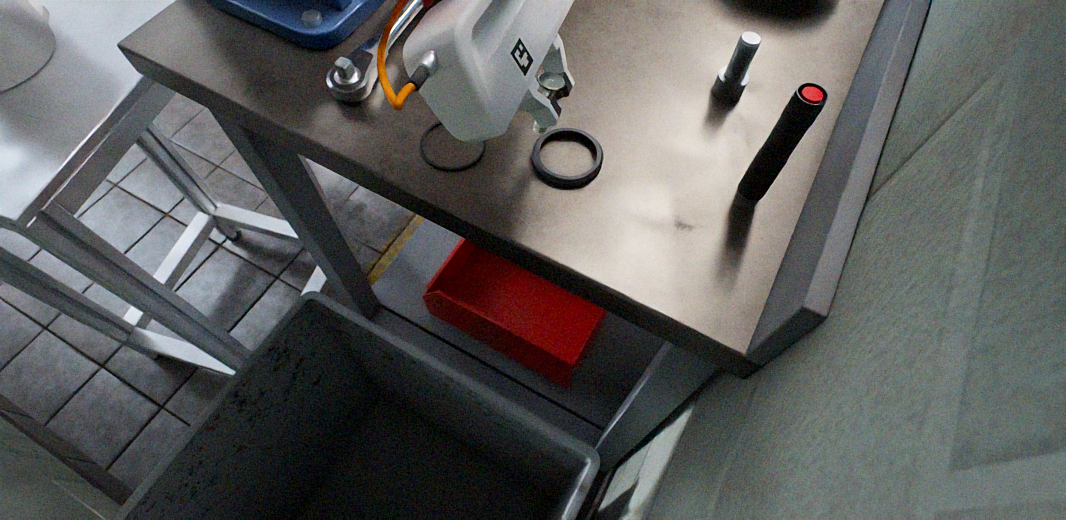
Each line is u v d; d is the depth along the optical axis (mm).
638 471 816
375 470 1218
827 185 436
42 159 614
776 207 491
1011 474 143
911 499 175
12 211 581
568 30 594
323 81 550
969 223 226
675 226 479
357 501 1187
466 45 323
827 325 329
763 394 387
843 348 288
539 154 513
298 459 1073
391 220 1530
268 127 536
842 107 546
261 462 957
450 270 1221
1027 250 180
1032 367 153
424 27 346
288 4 573
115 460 1218
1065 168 182
